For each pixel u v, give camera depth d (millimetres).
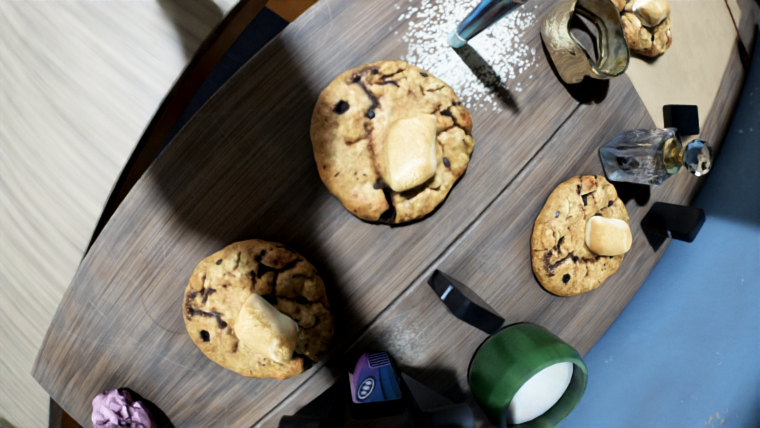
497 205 229
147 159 257
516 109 224
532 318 250
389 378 192
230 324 182
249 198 194
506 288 240
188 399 199
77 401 176
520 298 244
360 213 194
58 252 210
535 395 206
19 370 199
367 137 189
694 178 281
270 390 212
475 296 201
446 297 189
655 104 254
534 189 234
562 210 220
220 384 203
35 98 187
